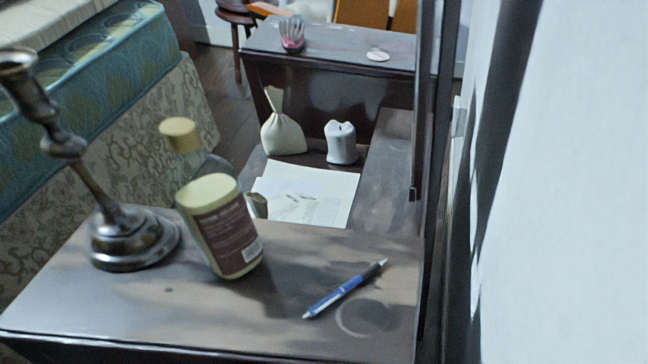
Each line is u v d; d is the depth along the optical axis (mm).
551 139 303
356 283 464
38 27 1001
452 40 452
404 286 478
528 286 329
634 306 163
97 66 1122
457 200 1307
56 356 424
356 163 923
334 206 820
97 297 423
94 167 1138
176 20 2097
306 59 828
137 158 1297
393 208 688
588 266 212
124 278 442
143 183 1335
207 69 2233
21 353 421
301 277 470
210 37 2377
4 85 318
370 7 1562
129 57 1226
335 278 475
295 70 847
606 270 191
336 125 880
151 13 1326
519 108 435
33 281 427
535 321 300
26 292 418
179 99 1471
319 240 510
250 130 1919
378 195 705
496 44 682
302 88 876
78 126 1080
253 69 849
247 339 412
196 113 1580
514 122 456
